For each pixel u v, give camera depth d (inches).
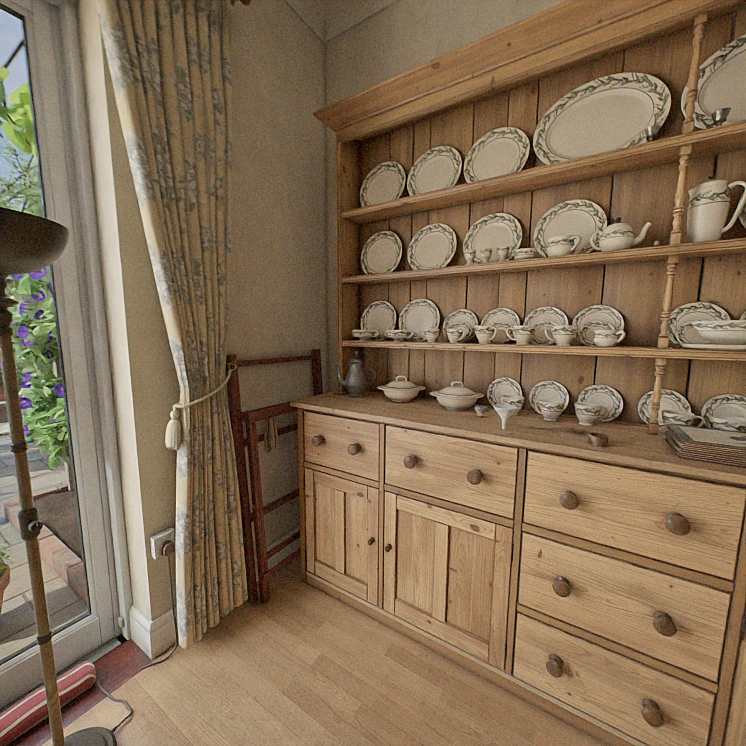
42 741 43.08
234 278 61.69
